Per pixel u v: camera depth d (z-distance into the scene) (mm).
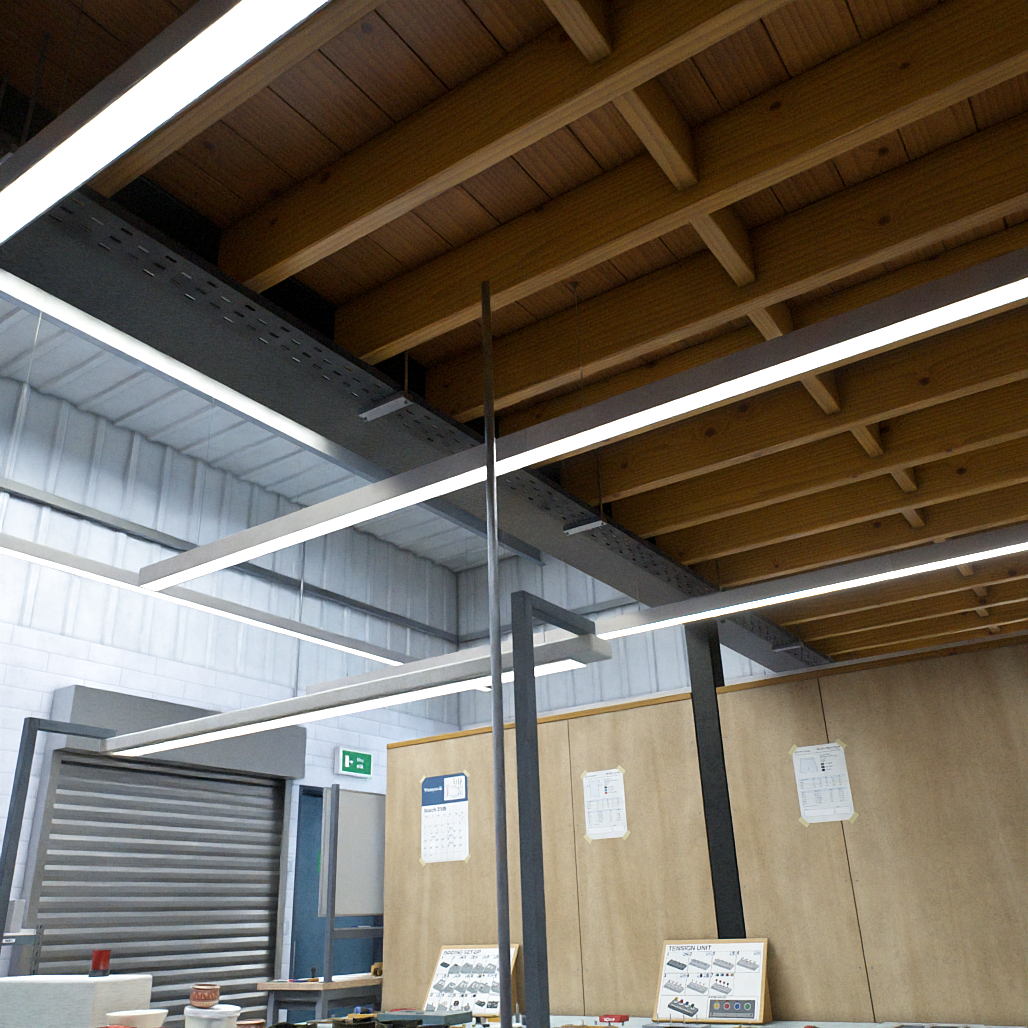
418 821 4815
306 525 2669
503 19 1699
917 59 1686
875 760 3648
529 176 2061
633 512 3529
